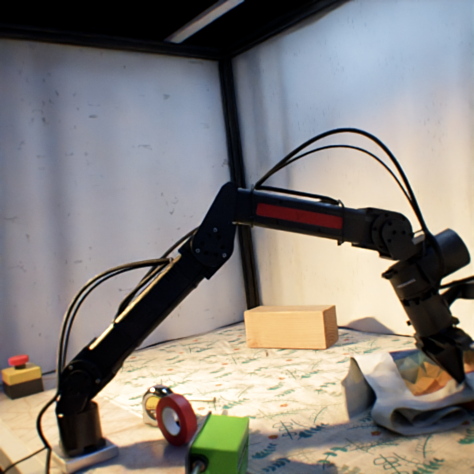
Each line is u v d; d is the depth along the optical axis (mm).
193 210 1530
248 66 1571
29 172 1257
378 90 1207
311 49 1361
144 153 1458
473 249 1060
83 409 728
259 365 1114
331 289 1410
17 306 1219
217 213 702
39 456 761
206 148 1574
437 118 1101
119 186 1395
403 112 1156
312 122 1391
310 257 1437
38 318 1255
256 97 1554
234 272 1632
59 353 757
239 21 13803
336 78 1295
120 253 1387
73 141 1321
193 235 713
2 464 834
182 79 1532
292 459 664
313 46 1354
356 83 1244
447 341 711
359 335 1270
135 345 717
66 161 1307
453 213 1098
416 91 1123
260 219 720
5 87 1226
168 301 718
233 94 1597
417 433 689
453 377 757
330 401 853
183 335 1493
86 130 1349
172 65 1517
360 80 1235
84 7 11203
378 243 724
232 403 899
